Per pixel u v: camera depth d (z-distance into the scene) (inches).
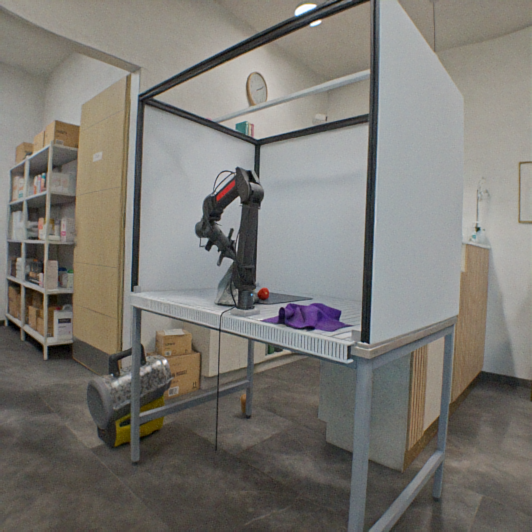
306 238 90.49
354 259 81.63
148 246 77.89
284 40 158.51
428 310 53.47
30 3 88.00
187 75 62.91
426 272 52.19
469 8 125.09
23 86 187.44
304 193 91.09
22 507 59.27
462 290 108.10
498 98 139.89
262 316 54.05
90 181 132.90
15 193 180.74
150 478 71.23
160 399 90.80
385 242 41.30
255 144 100.84
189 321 62.18
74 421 91.26
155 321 120.23
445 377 66.81
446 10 127.74
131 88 126.76
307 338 43.96
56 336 141.98
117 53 105.86
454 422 103.18
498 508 65.01
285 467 78.53
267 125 158.70
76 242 140.58
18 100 185.99
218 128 89.76
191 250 86.32
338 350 40.99
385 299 41.82
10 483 64.92
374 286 39.56
